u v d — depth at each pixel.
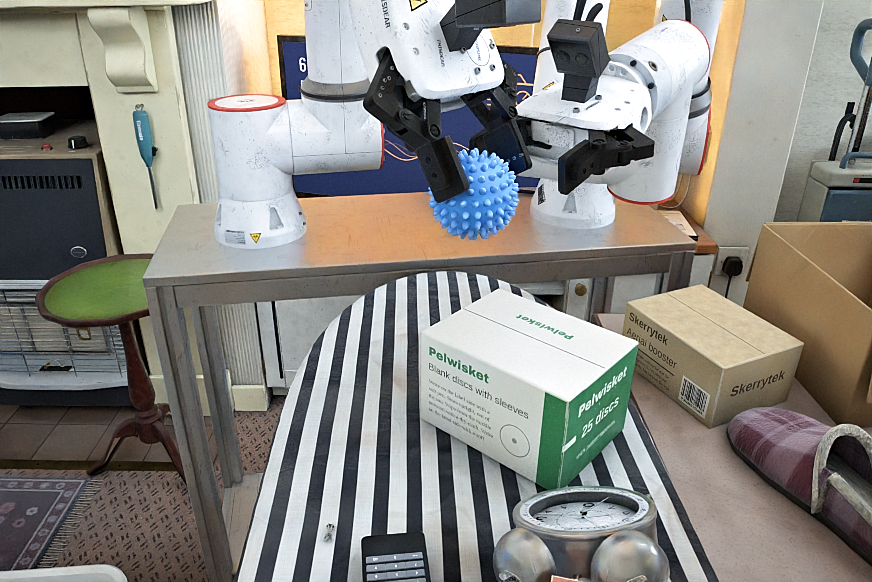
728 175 1.786
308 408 0.704
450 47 0.467
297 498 0.589
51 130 1.735
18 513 1.570
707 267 1.777
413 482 0.608
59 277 1.541
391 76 0.453
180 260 1.004
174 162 1.590
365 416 0.695
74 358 1.808
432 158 0.464
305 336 1.865
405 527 0.560
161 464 1.737
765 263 0.934
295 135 1.001
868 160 2.131
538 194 1.165
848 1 1.910
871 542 0.585
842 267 0.976
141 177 1.606
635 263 1.089
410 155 1.694
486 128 0.534
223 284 0.979
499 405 0.603
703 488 0.684
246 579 0.511
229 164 1.004
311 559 0.530
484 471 0.623
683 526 0.563
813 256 0.965
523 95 1.541
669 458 0.725
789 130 1.732
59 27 1.447
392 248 1.051
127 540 1.515
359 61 0.988
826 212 1.889
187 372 1.031
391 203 1.234
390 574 0.494
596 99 0.584
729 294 1.951
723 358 0.748
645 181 0.751
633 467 0.629
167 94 1.518
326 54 0.967
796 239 0.951
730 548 0.613
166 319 0.993
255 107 0.976
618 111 0.565
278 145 1.000
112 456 1.689
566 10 0.772
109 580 1.148
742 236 1.867
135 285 1.515
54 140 1.693
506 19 0.421
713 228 1.855
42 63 1.481
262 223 1.037
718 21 0.924
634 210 1.217
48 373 1.797
